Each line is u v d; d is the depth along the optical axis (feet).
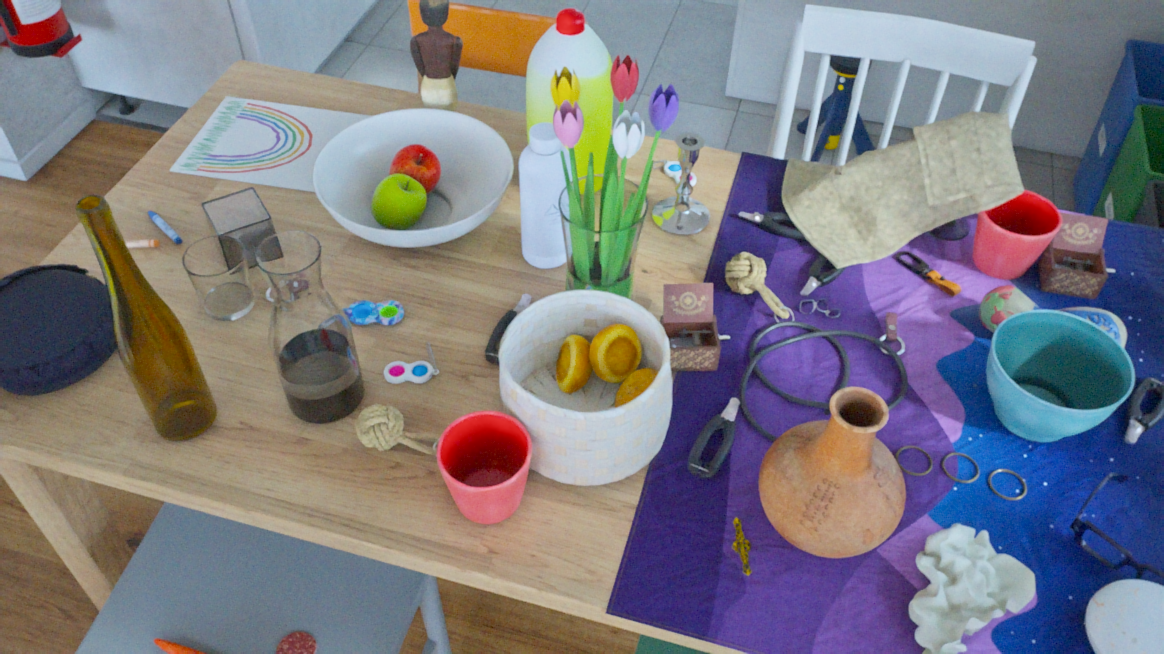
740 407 4.183
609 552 3.713
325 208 5.011
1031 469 3.993
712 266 4.762
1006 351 4.195
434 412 4.145
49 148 9.067
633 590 3.603
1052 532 3.797
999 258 4.618
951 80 9.173
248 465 3.951
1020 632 3.519
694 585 3.621
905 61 5.604
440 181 5.068
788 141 9.480
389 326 4.471
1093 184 8.408
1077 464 4.013
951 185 4.586
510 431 3.768
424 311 4.538
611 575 3.648
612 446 3.695
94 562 5.052
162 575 4.652
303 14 9.000
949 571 3.555
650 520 3.803
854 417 3.430
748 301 4.607
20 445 4.000
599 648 6.013
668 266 4.765
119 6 8.506
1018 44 5.310
